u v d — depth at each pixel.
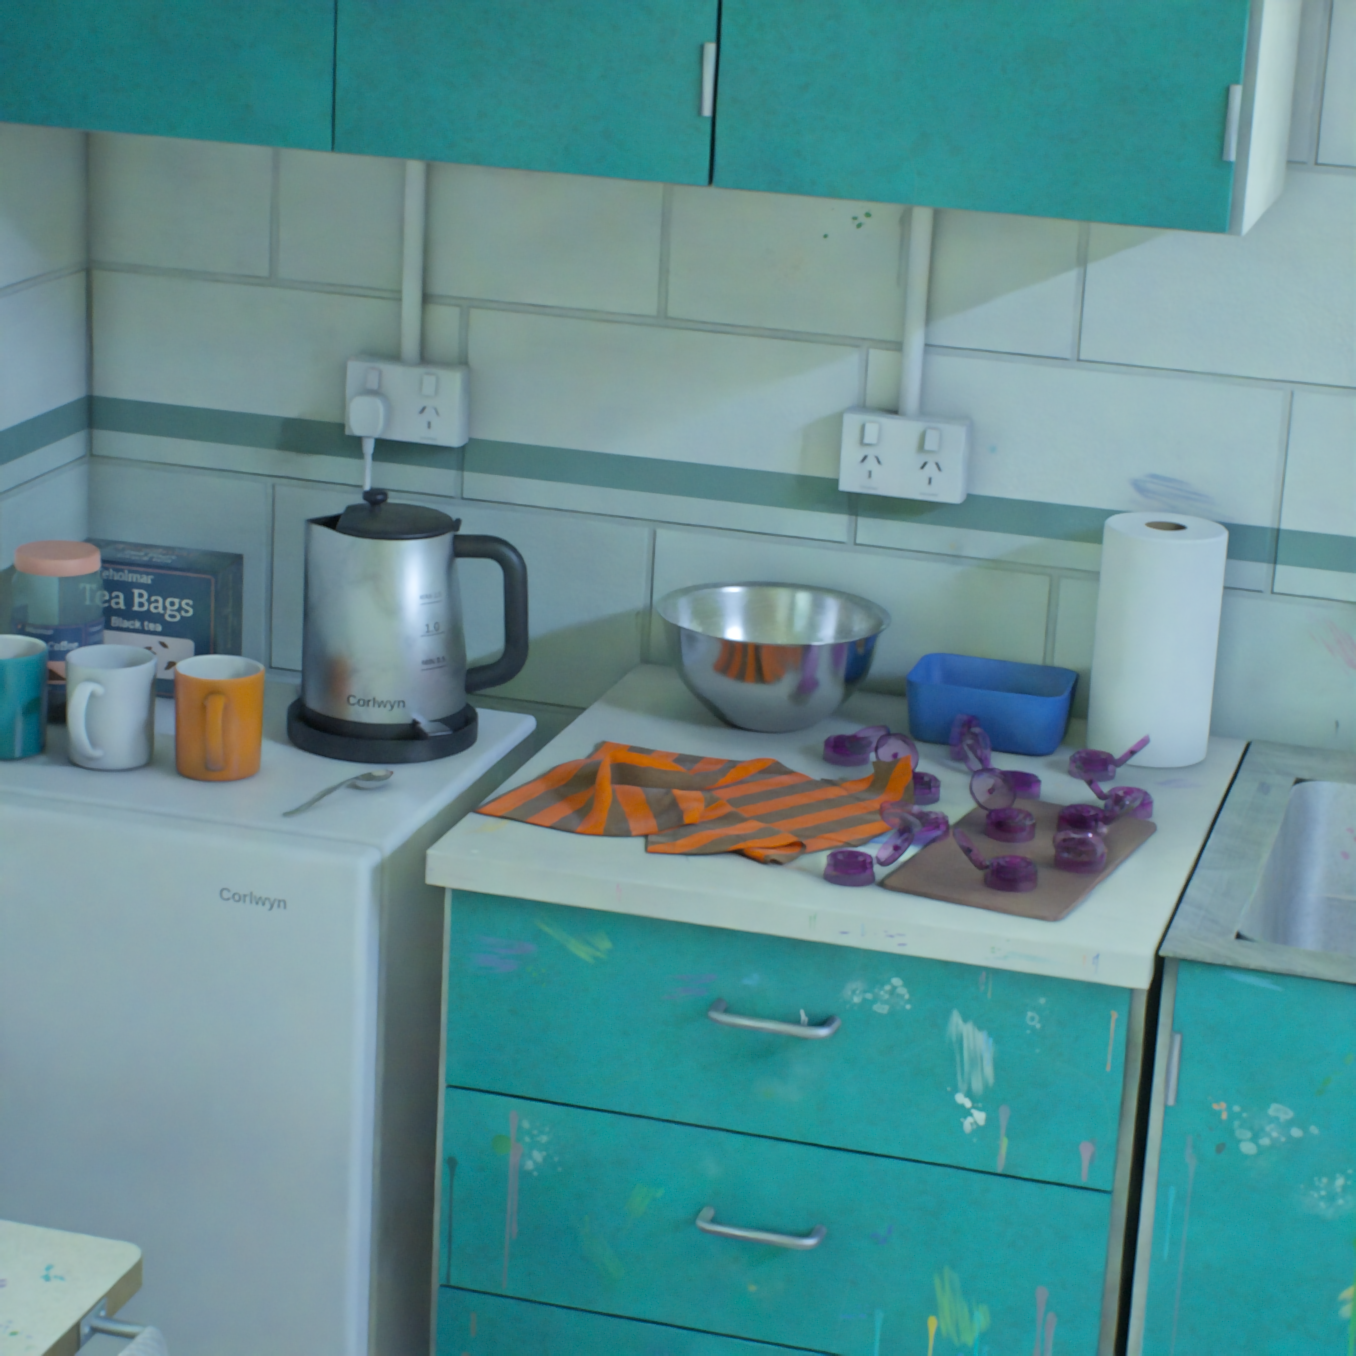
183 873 2.933
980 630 3.323
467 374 3.390
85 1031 2.999
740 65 2.897
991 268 3.231
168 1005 2.969
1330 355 3.165
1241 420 3.203
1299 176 3.132
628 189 3.308
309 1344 3.017
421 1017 3.076
